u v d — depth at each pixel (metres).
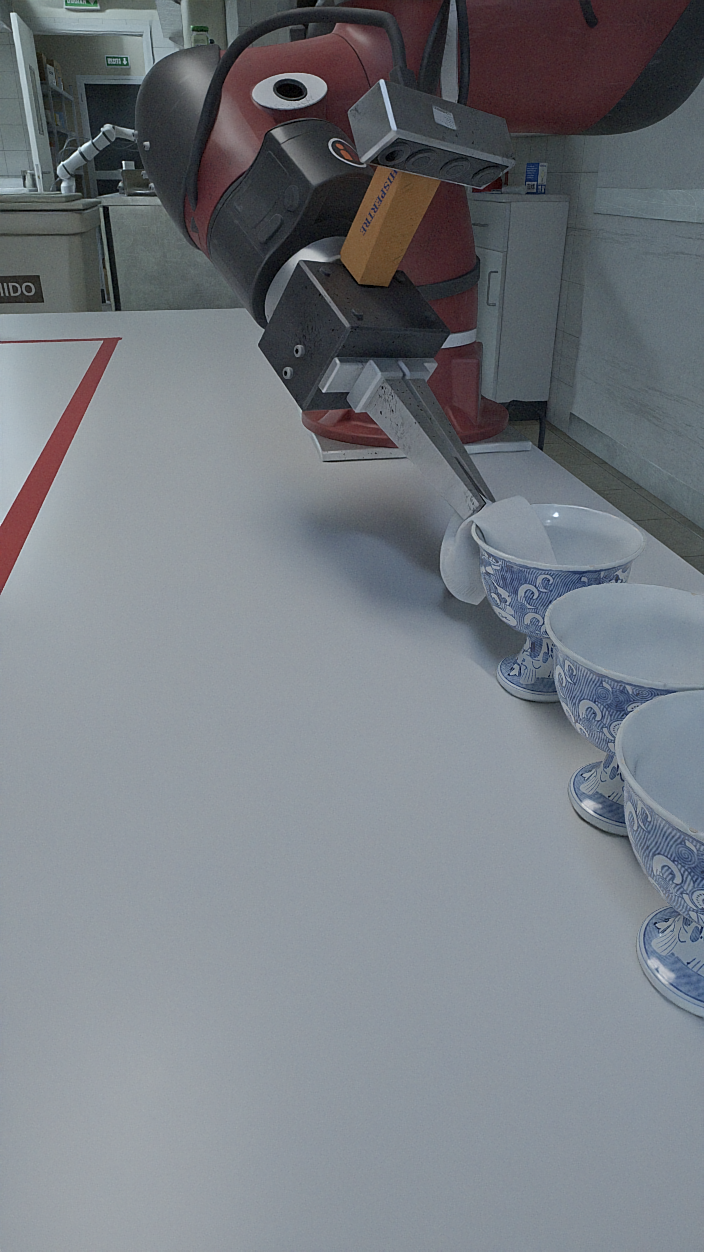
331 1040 0.254
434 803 0.349
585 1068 0.246
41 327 1.458
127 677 0.438
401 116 0.372
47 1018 0.260
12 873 0.315
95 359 1.200
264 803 0.350
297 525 0.628
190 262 4.341
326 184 0.435
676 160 2.654
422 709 0.411
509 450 0.792
